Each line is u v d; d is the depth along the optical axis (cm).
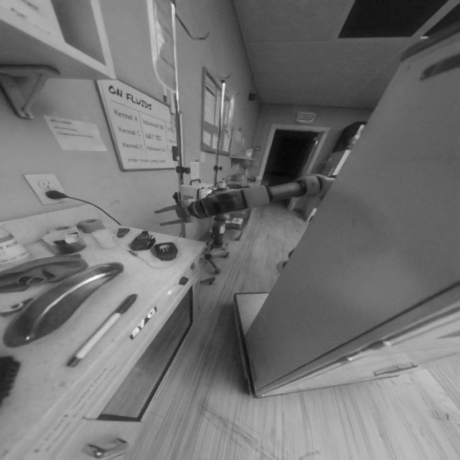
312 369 33.5
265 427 65.9
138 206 84.7
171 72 42.3
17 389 19.3
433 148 16.9
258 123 305.7
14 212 43.0
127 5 52.8
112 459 43.8
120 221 76.7
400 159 19.8
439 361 49.7
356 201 25.3
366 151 24.1
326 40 134.2
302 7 108.7
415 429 69.7
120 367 33.3
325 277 30.8
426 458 62.7
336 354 27.7
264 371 56.0
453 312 16.0
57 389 19.6
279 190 39.2
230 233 236.9
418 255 17.6
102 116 55.8
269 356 52.8
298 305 38.7
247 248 200.8
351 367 34.2
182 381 76.7
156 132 79.8
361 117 267.2
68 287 32.3
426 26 112.1
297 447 62.0
